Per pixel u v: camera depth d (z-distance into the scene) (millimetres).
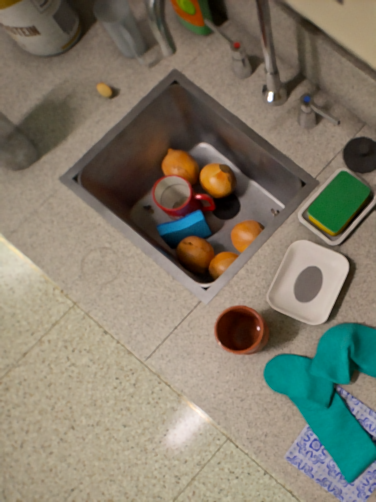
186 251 729
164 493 1441
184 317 625
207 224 772
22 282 1548
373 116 649
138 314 624
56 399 1484
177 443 1468
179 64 691
